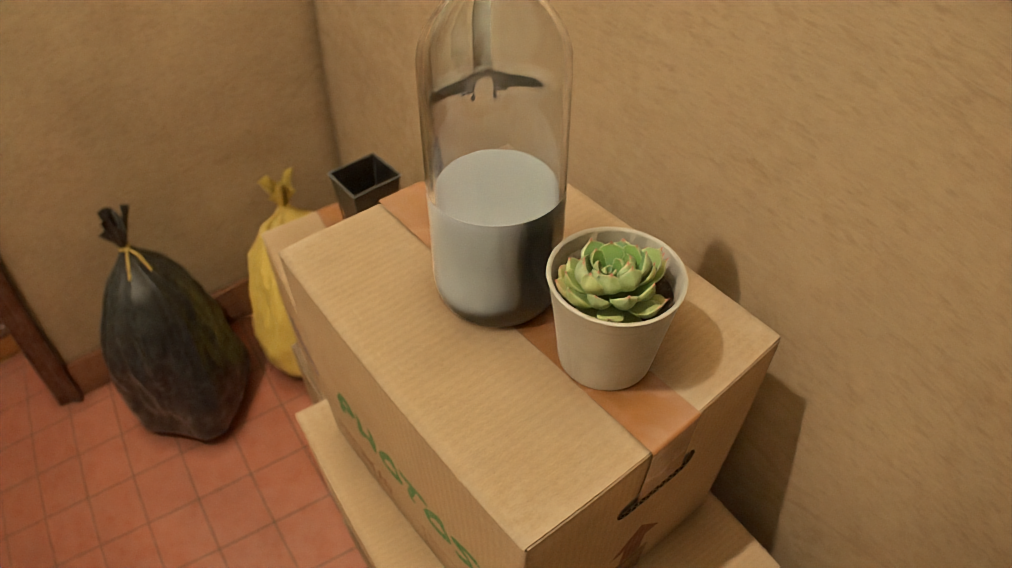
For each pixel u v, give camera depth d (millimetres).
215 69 1264
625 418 428
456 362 466
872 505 536
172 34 1156
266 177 1312
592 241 417
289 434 1428
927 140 371
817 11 404
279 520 1268
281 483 1334
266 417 1460
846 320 498
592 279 386
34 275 1232
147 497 1281
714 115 540
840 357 518
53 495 1253
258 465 1364
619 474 399
